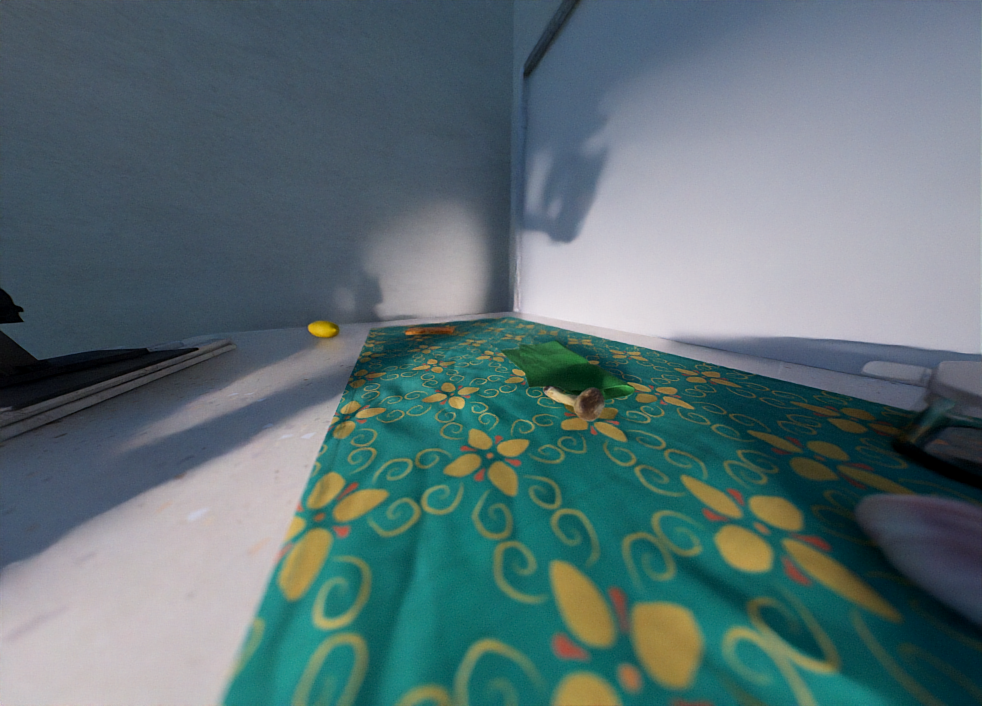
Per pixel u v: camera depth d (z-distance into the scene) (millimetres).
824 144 245
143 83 441
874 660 65
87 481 132
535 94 587
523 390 235
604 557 91
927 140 201
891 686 61
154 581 86
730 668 64
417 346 415
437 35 582
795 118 257
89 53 407
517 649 68
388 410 201
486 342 433
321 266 687
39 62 392
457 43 604
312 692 61
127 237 511
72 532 104
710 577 84
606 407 199
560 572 86
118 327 564
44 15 378
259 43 476
